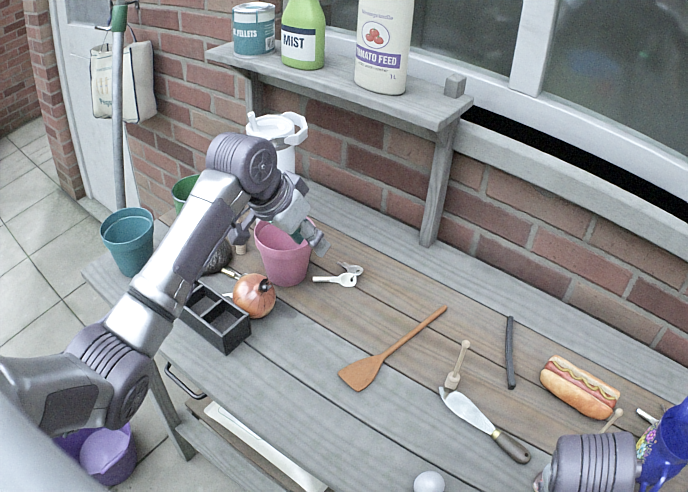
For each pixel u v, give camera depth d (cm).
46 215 236.9
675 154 71.6
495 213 90.7
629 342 80.3
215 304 77.7
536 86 79.8
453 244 101.2
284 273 85.5
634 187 72.0
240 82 115.3
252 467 121.8
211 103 126.5
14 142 304.8
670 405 68.4
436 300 87.8
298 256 82.5
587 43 183.0
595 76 188.9
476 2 206.3
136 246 82.0
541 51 75.6
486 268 95.0
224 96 121.7
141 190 181.4
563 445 32.9
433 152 92.6
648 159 72.1
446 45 229.4
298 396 71.2
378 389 72.9
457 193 94.0
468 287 90.7
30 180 263.9
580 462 31.0
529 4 72.0
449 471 62.2
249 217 66.9
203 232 54.4
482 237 95.5
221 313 79.7
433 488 56.4
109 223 86.4
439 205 93.0
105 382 42.1
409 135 93.9
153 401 119.2
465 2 209.7
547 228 84.8
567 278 87.1
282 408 69.4
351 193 112.0
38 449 9.3
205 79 122.9
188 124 138.3
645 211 67.0
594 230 78.5
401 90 75.9
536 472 61.3
